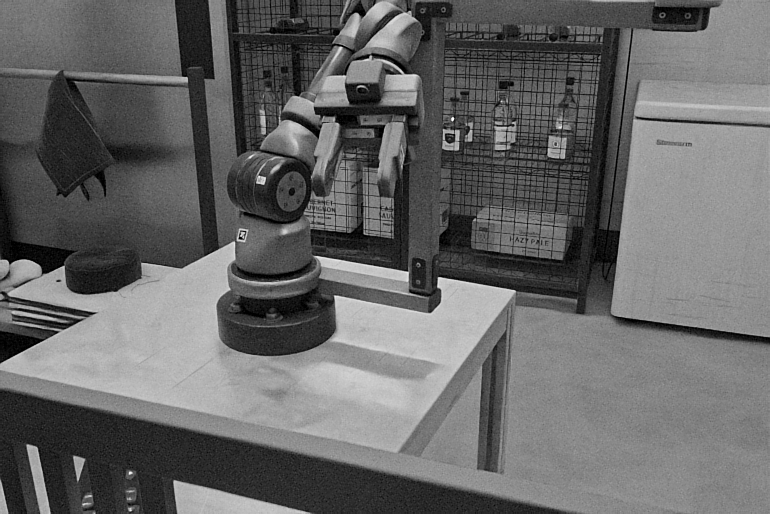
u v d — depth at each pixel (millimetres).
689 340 2698
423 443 887
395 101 667
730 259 2583
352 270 1290
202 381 940
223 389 922
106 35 1981
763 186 2469
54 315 1795
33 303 1795
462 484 254
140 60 1969
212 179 1885
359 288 1009
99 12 1965
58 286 1846
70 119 1890
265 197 950
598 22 771
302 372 961
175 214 2099
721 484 1940
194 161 2015
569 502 245
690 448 2086
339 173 3322
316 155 646
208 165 1859
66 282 1814
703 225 2574
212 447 284
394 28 745
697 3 708
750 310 2619
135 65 1980
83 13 1984
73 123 1894
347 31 1029
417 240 951
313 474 272
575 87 3209
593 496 248
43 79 1937
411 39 768
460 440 2121
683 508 1853
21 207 2309
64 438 310
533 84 3262
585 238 2773
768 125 2420
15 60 2122
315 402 894
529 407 2282
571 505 244
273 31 3131
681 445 2099
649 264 2681
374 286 1002
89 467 316
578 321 2844
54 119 1887
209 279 1251
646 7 745
